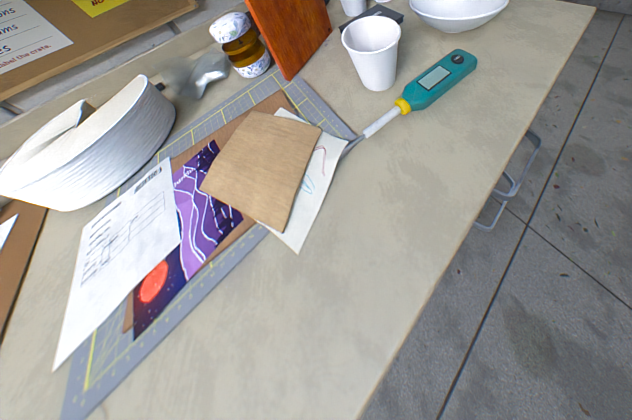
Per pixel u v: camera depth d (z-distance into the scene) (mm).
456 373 582
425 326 651
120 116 291
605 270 650
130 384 163
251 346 163
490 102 262
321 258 191
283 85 370
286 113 317
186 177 276
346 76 355
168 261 211
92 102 456
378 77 291
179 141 331
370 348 149
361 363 146
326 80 359
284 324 167
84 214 279
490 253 731
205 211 238
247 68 383
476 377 571
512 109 249
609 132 909
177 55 524
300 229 210
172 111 373
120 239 240
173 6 488
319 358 151
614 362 542
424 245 181
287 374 149
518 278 677
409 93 277
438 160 228
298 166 246
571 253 690
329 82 354
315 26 414
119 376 165
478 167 214
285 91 358
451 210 194
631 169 806
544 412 517
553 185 824
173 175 283
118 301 198
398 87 312
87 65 447
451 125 252
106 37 438
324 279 180
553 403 523
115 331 185
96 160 267
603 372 536
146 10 462
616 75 1082
